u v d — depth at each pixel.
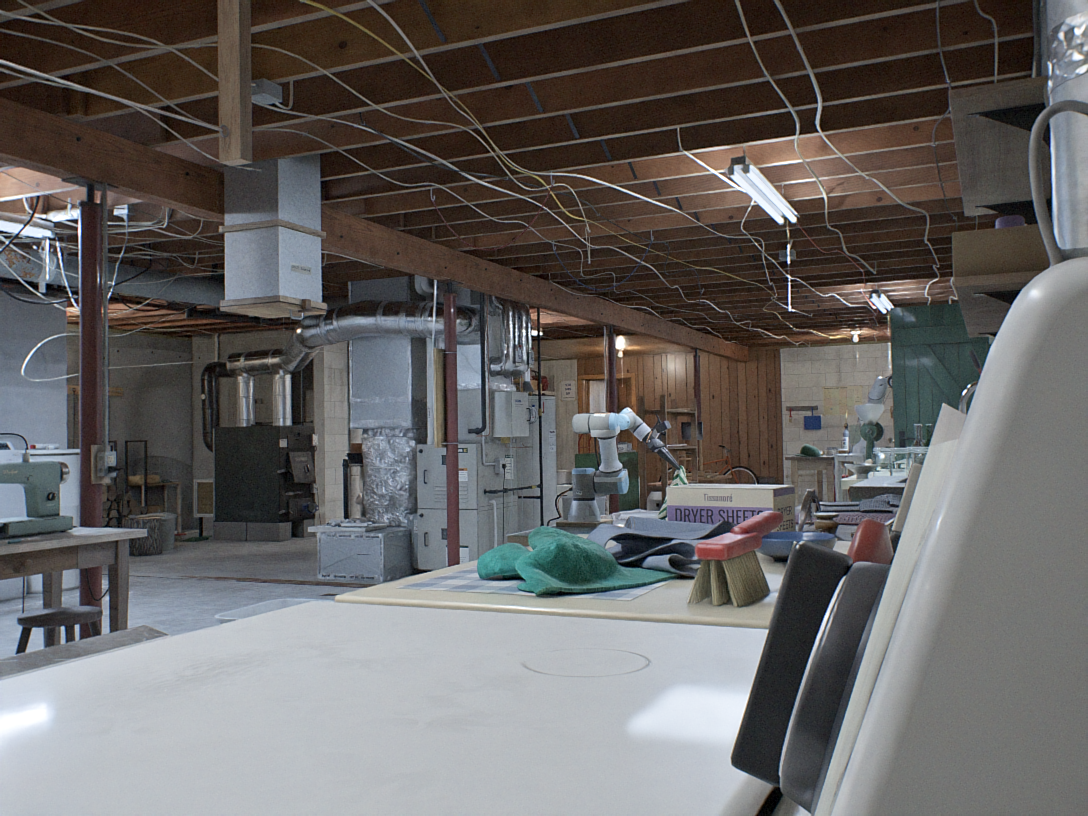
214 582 7.786
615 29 3.598
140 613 6.428
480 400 8.004
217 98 4.353
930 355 7.537
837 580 0.279
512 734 0.485
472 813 0.384
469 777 0.425
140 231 6.655
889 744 0.143
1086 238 0.801
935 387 7.531
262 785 0.420
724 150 5.080
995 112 1.998
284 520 10.939
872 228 6.723
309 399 11.950
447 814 0.384
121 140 4.386
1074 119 0.811
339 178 5.560
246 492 11.074
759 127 4.601
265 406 12.217
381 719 0.515
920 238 6.998
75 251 6.936
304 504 11.197
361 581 7.679
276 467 10.915
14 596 7.146
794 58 3.736
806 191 5.707
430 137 4.852
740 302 10.359
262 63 3.740
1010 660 0.136
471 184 5.679
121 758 0.461
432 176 5.314
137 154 4.465
